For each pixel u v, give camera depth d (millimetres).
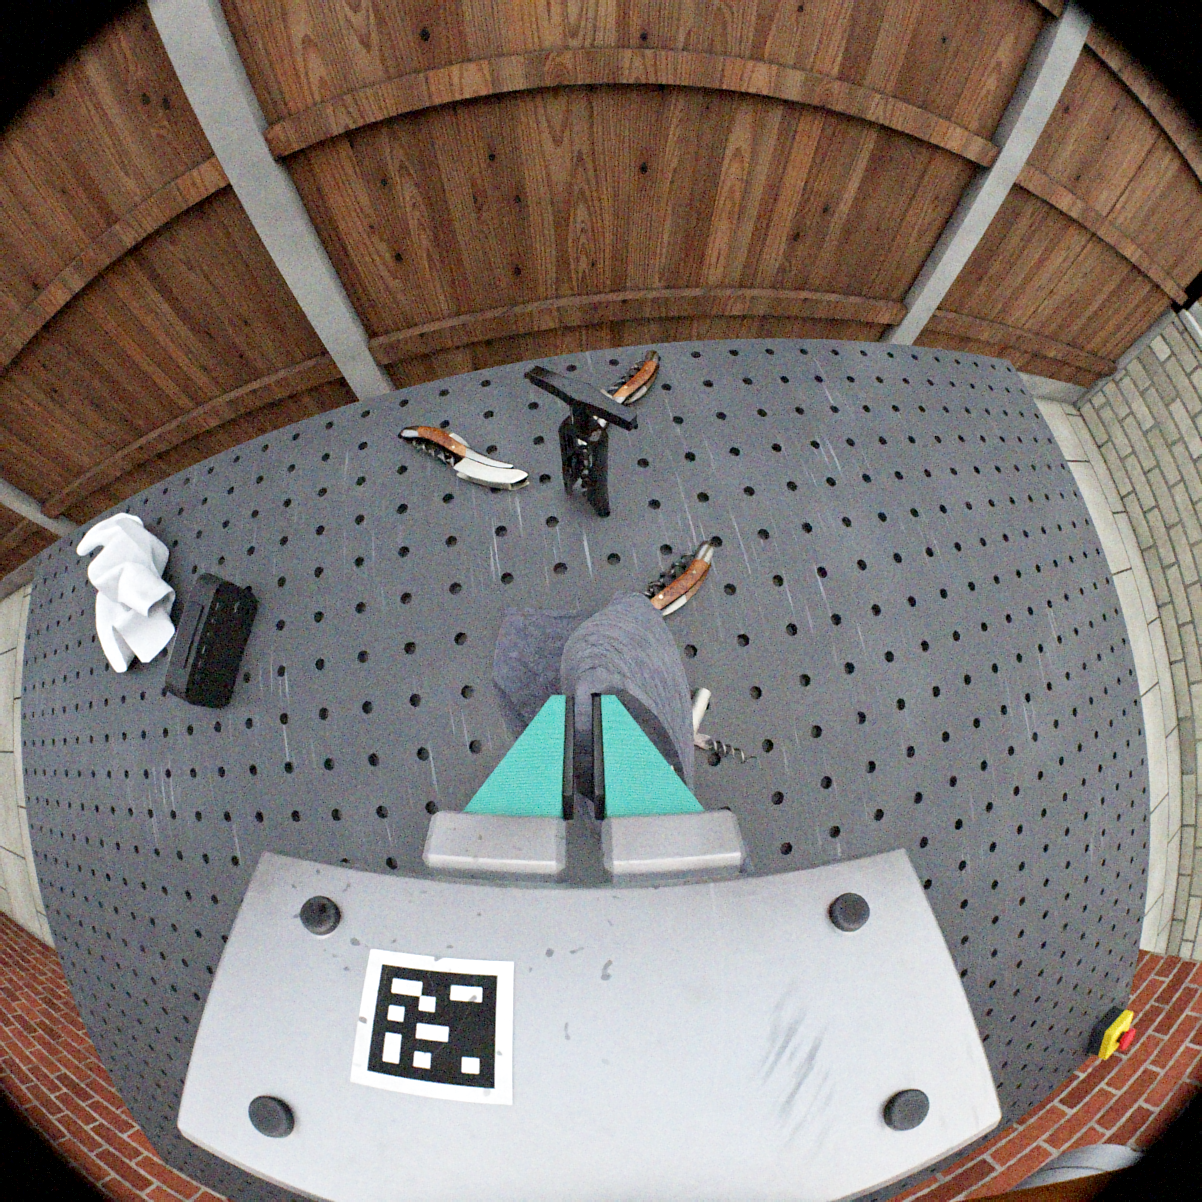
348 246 756
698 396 502
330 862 59
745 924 53
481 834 73
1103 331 1007
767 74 452
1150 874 900
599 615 238
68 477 956
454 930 52
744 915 54
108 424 880
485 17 329
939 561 448
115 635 373
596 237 895
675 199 804
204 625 357
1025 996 292
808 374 516
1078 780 371
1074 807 361
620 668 133
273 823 376
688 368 514
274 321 872
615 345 1273
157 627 418
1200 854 729
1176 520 1061
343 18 243
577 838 380
